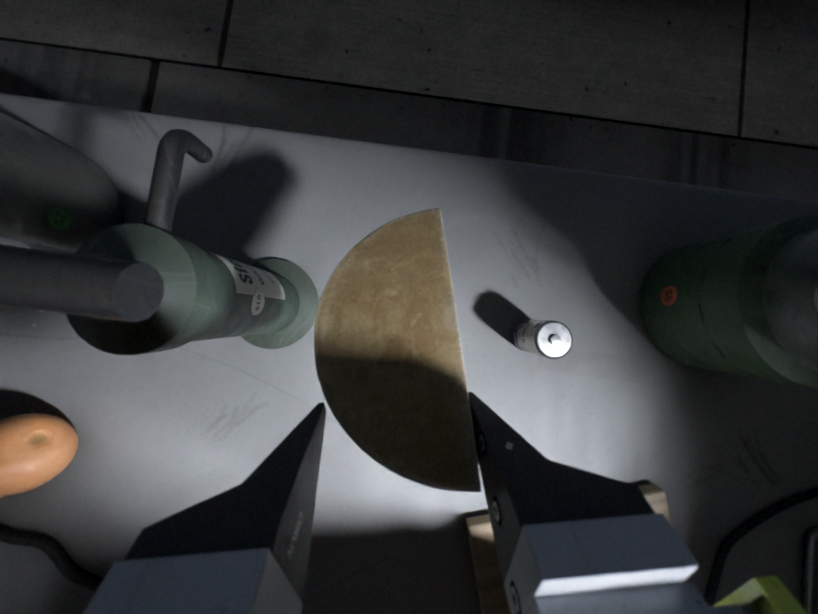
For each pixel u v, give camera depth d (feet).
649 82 3.709
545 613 0.236
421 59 3.674
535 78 3.686
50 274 0.335
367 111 3.624
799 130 3.708
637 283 1.089
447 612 1.013
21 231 0.787
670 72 3.721
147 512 1.014
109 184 1.042
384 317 0.470
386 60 3.665
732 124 3.697
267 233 1.076
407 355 0.442
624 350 1.074
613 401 1.063
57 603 0.993
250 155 1.091
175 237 0.515
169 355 1.045
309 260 1.073
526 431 1.052
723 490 1.052
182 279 0.493
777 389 1.076
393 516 1.028
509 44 3.705
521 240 1.091
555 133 3.650
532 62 3.697
